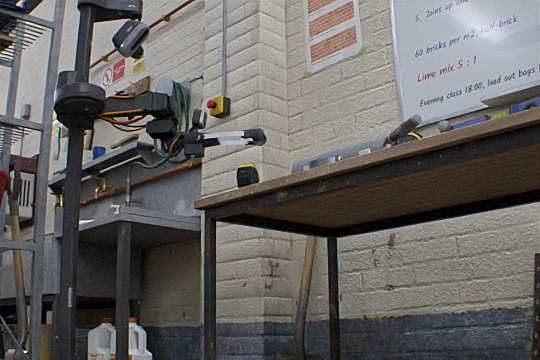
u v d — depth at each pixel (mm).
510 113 1205
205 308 1715
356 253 2308
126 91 3715
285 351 2422
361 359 2211
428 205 1785
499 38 1983
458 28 2108
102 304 3394
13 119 1960
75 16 4570
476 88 2025
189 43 3341
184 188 3134
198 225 2759
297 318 2249
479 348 1885
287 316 2466
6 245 1871
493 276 1893
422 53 2208
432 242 2078
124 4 1931
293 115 2666
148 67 3618
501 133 1156
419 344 2048
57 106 1689
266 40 2674
